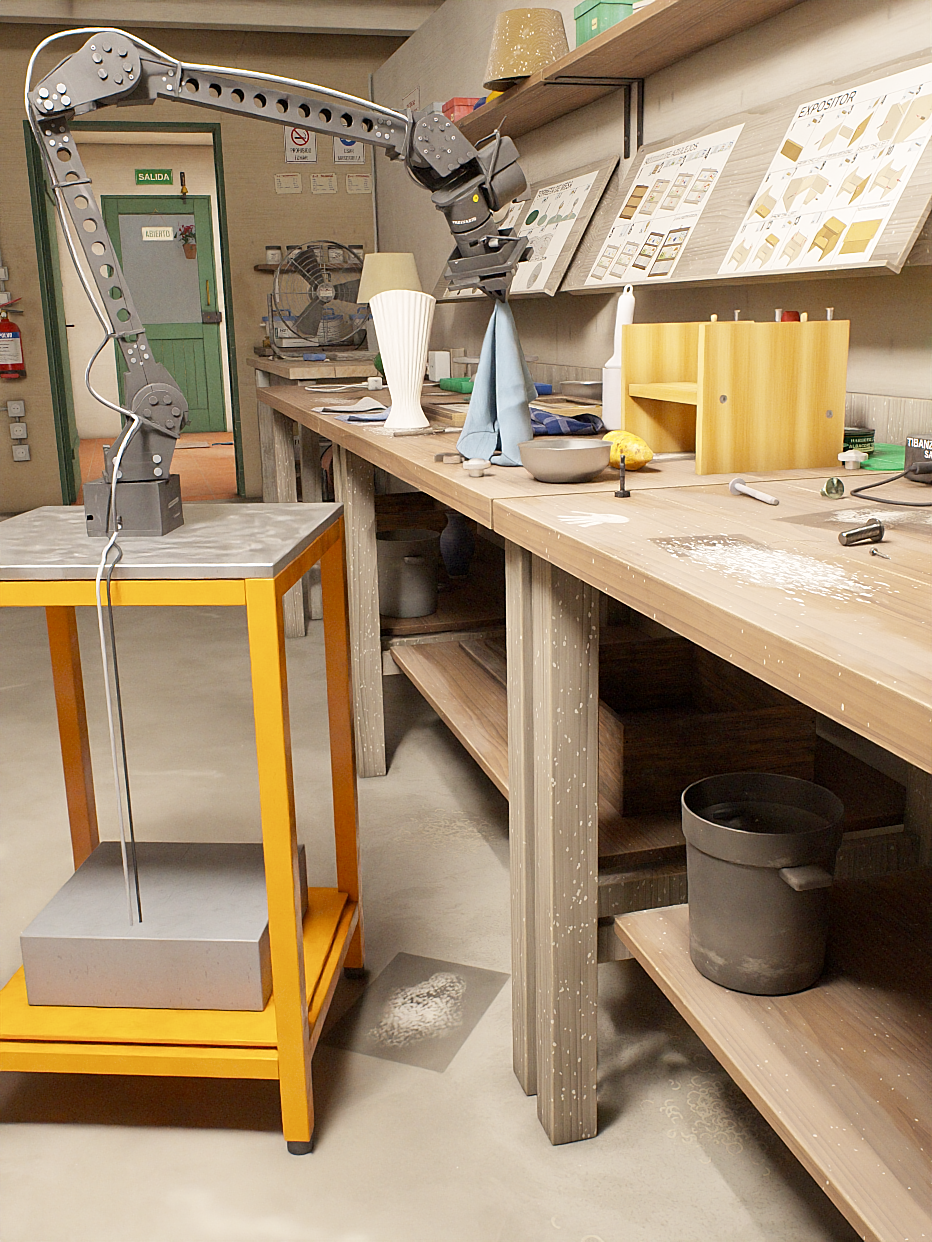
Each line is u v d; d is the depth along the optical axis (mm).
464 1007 1789
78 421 10832
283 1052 1445
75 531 1531
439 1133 1515
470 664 2485
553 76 2484
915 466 1347
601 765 1786
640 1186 1414
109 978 1528
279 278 6778
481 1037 1714
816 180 1767
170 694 3333
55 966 1531
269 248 6570
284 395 3310
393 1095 1591
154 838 2403
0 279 6378
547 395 3042
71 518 1635
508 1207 1386
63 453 6787
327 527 1598
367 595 2594
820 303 1965
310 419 2672
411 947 1963
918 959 1323
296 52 6530
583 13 2338
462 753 2827
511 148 1545
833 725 2038
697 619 873
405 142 1502
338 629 1732
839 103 1798
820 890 1239
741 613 818
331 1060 1669
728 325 1470
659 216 2277
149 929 1531
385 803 2548
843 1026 1204
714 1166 1444
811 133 1842
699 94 2301
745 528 1133
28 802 2601
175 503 1529
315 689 3345
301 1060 1445
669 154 2360
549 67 2471
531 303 3348
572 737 1361
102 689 3394
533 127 3157
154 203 10582
